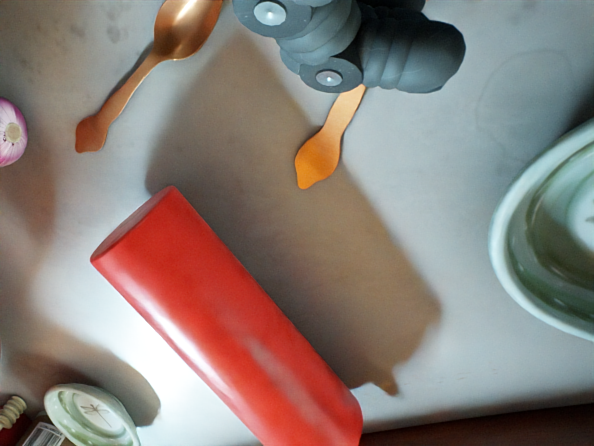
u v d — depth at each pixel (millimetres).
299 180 185
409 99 152
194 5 163
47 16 193
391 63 73
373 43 74
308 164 179
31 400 418
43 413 413
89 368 341
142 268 173
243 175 195
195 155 200
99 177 231
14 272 313
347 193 180
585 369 179
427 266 182
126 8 177
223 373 186
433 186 164
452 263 177
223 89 178
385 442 239
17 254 299
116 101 198
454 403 214
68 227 263
